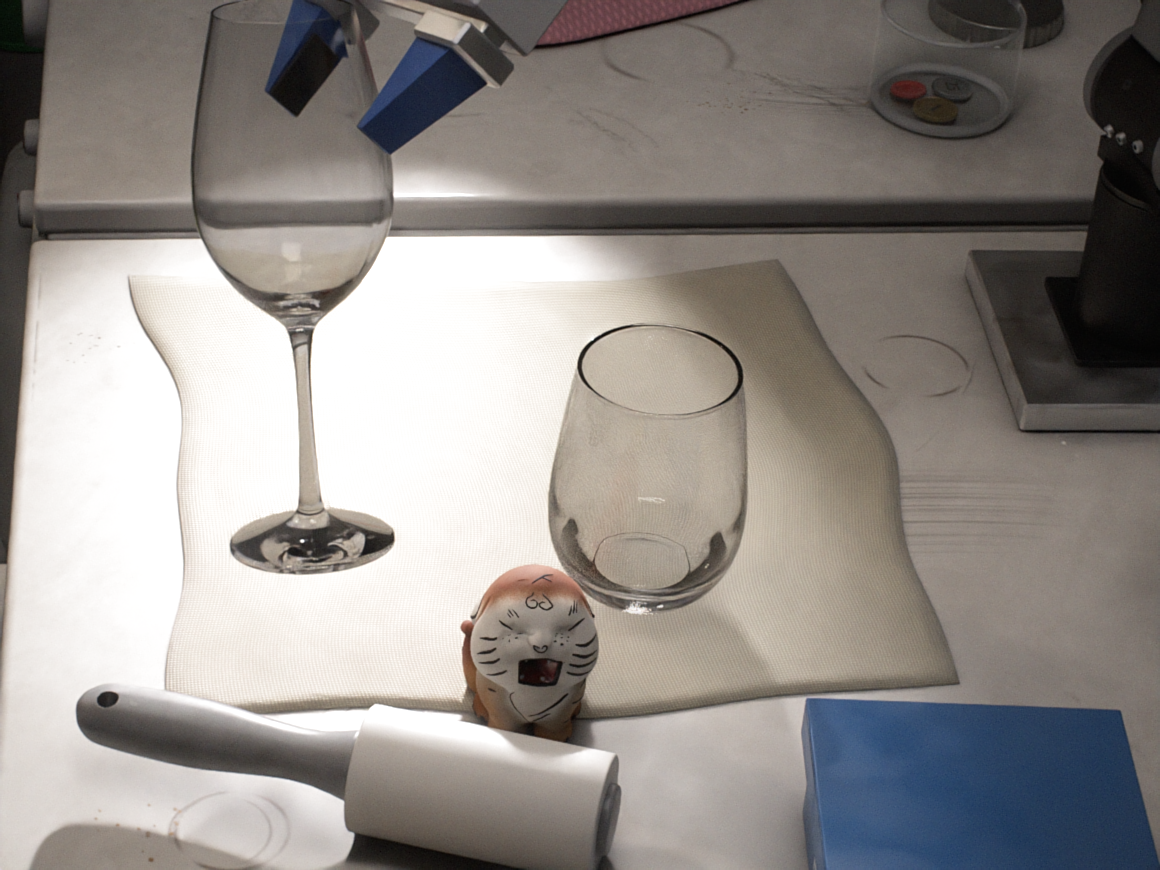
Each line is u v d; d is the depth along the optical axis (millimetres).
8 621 1234
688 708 1214
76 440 1343
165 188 1534
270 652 1226
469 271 1486
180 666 1215
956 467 1370
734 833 1154
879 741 1118
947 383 1429
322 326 1434
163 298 1445
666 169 1584
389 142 1110
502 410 1384
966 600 1287
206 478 1324
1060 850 1074
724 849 1146
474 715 1202
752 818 1162
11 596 1248
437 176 1562
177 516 1301
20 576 1259
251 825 1140
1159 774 1199
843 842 1070
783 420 1392
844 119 1644
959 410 1410
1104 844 1078
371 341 1425
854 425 1392
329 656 1226
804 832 1157
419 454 1351
